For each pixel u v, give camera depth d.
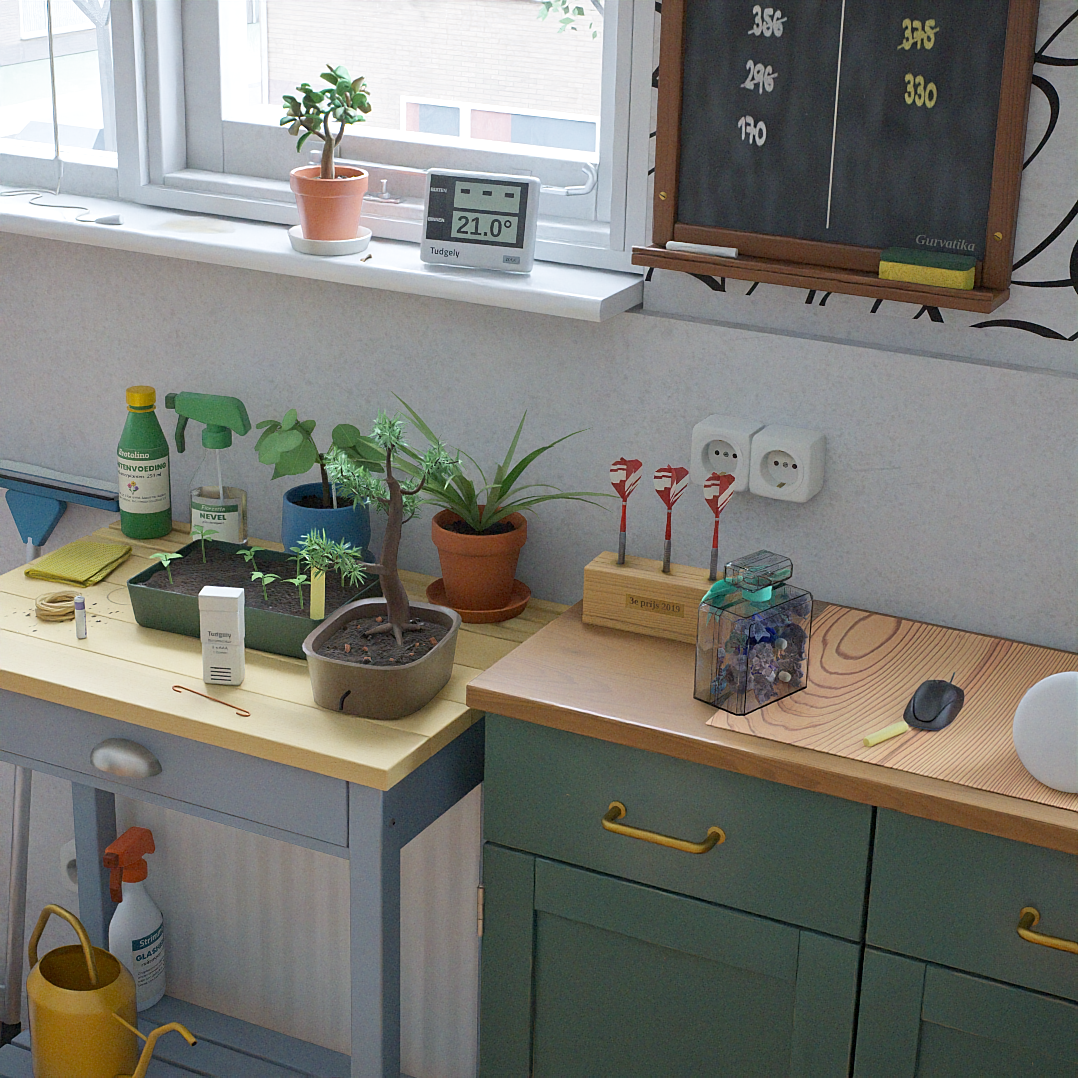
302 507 2.269
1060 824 1.701
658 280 2.145
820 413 2.087
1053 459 1.992
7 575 2.309
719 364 2.121
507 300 2.121
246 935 2.496
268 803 1.996
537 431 2.242
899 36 1.945
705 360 2.126
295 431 2.230
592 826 1.926
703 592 2.002
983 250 1.970
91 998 2.297
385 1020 2.017
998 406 2.001
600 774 1.904
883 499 2.084
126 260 2.423
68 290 2.476
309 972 2.463
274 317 2.353
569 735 1.907
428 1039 2.411
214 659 2.044
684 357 2.136
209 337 2.403
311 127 2.219
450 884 2.324
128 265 2.424
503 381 2.242
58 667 2.085
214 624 2.031
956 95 1.937
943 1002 1.813
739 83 2.029
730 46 2.022
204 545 2.288
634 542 2.229
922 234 1.992
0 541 2.650
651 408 2.171
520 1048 2.046
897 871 1.794
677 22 2.030
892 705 1.901
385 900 1.971
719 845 1.869
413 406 2.304
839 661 1.990
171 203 2.408
